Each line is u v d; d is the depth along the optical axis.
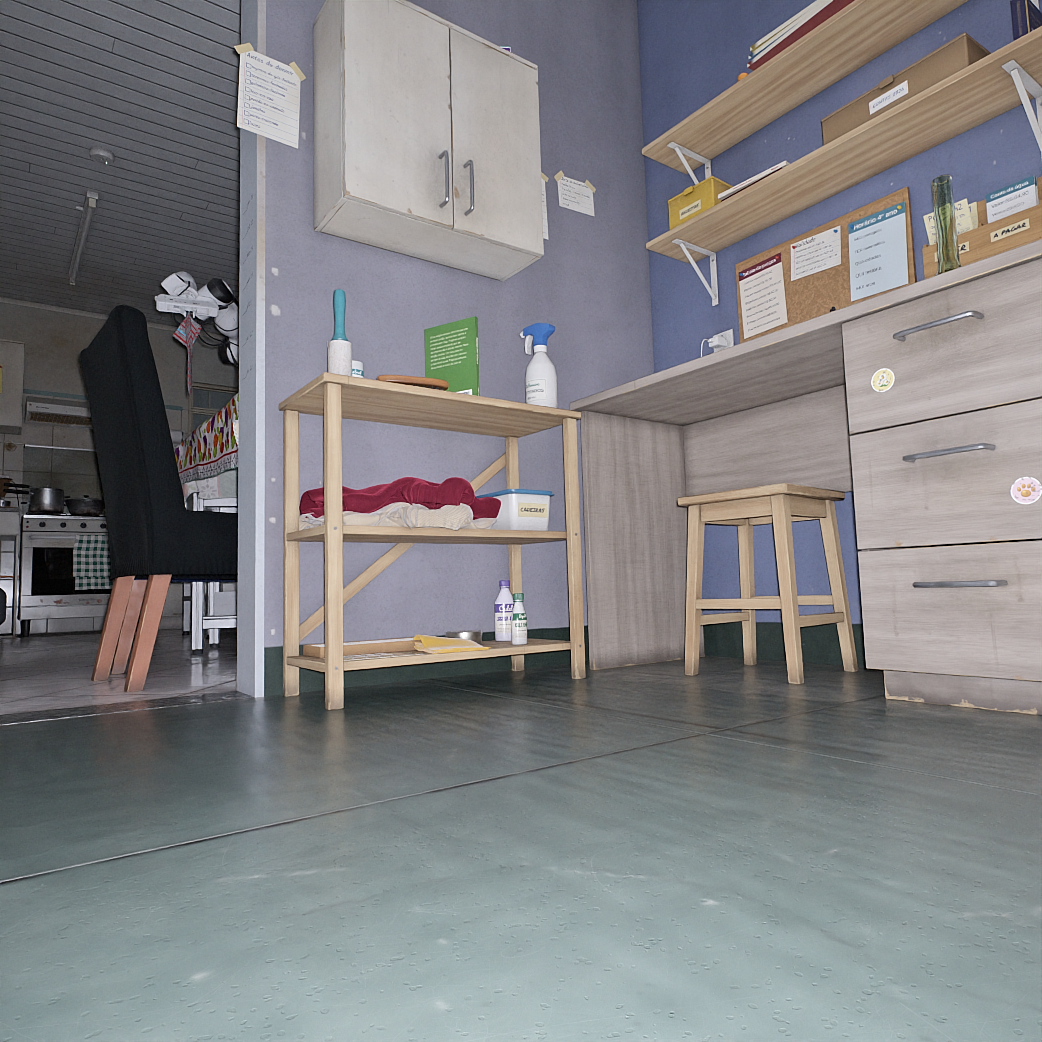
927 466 1.277
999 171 1.663
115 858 0.647
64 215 4.302
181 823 0.742
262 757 1.034
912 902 0.514
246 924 0.510
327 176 1.764
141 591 2.307
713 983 0.417
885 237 1.852
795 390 1.910
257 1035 0.381
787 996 0.402
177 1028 0.389
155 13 2.836
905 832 0.655
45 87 3.227
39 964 0.462
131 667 1.821
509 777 0.886
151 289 5.365
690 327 2.395
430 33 1.851
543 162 2.308
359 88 1.717
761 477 2.057
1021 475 1.159
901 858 0.595
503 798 0.798
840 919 0.491
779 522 1.674
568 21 2.431
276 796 0.832
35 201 4.142
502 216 1.934
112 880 0.597
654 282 2.534
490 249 1.961
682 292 2.428
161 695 1.728
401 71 1.790
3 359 5.137
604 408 2.045
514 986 0.420
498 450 2.105
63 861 0.643
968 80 1.541
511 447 2.077
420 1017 0.392
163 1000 0.416
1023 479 1.157
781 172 1.881
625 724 1.202
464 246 1.939
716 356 1.647
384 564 1.836
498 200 1.931
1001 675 1.174
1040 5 1.607
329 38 1.781
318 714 1.390
